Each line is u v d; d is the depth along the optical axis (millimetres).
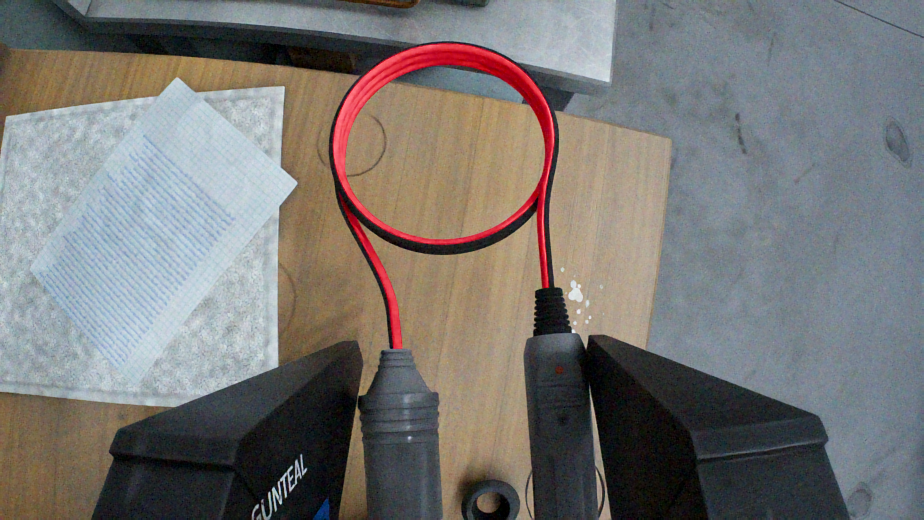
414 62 199
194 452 82
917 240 1389
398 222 414
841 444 1325
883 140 1410
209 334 396
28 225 396
